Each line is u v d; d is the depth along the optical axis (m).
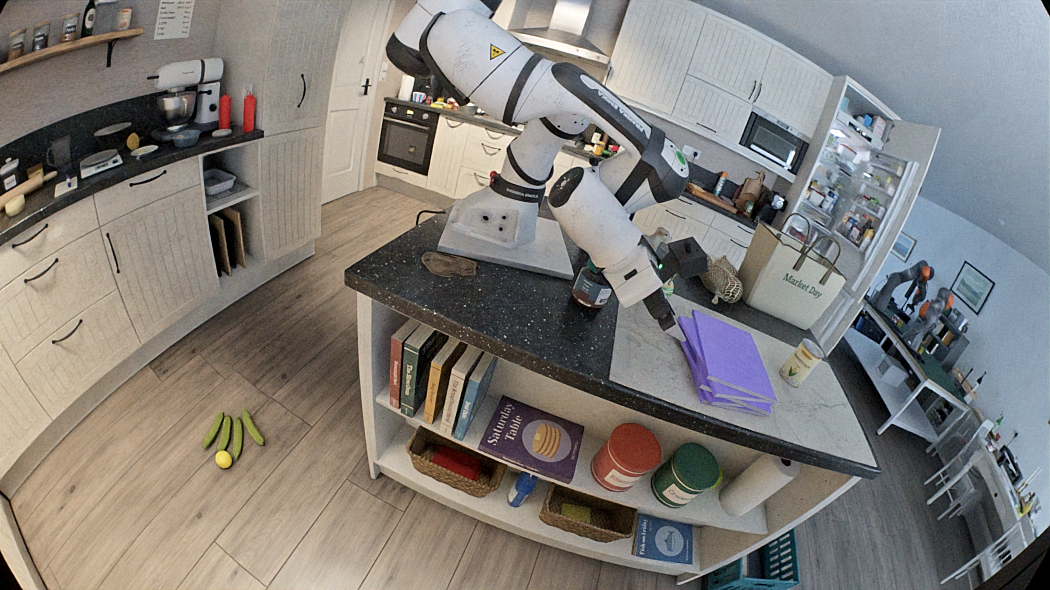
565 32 2.451
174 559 0.493
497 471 1.014
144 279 0.878
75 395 0.538
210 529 0.659
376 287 0.603
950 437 1.606
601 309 0.739
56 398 0.435
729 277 1.042
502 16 2.430
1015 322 1.135
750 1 1.662
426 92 2.965
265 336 1.434
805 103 2.025
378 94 2.702
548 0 2.558
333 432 1.186
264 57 1.076
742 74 2.119
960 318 1.992
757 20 1.913
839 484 0.551
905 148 1.476
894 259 3.727
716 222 2.523
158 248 0.919
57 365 0.457
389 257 0.686
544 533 0.941
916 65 0.927
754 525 0.719
